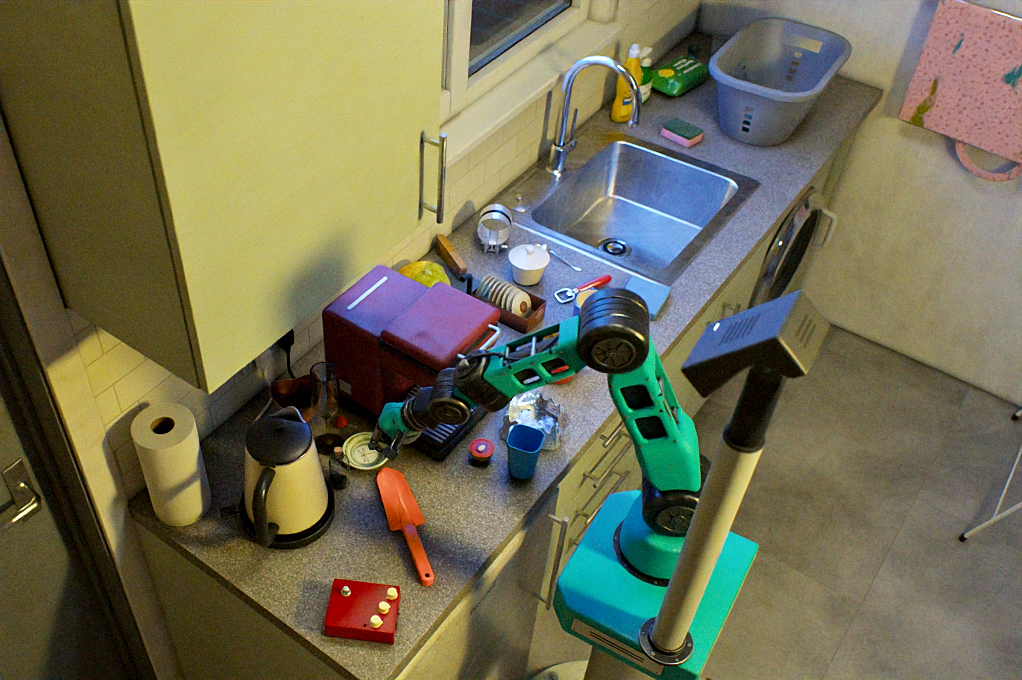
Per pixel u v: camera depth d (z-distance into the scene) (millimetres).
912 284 3213
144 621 2131
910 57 2806
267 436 1714
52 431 1703
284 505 1745
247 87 1175
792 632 2650
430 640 1744
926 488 2974
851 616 2677
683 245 2677
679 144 2725
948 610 2673
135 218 1231
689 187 2685
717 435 3150
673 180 2705
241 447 1988
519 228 2478
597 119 2829
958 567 2770
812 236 3181
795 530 2884
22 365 1602
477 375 1531
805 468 3046
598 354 1424
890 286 3269
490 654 2127
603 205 2817
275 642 1794
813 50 2986
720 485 1326
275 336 1462
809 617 2680
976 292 3079
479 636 1984
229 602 1833
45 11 1089
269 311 1421
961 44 2604
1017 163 2769
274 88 1214
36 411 1696
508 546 1879
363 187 1472
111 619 2178
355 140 1401
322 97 1297
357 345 1887
